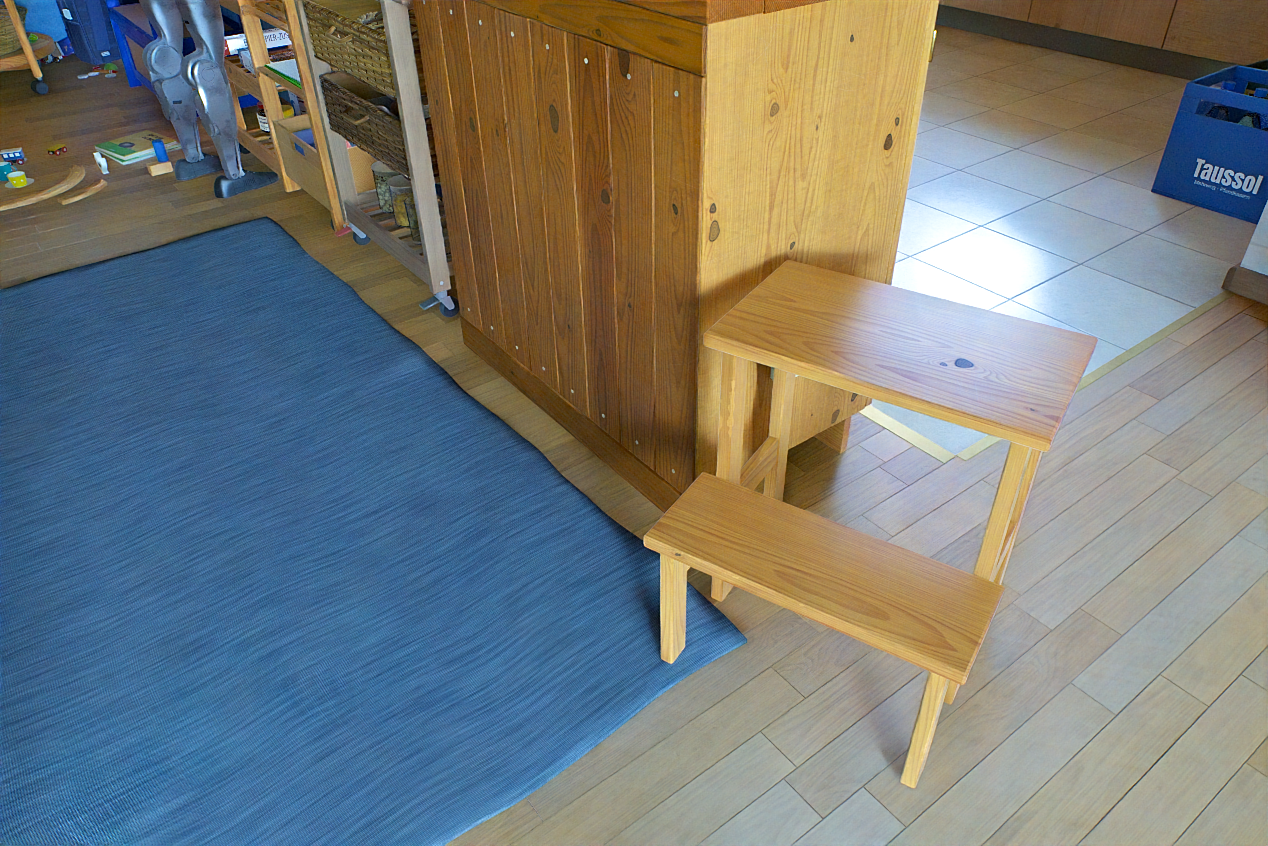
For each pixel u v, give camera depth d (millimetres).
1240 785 1153
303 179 2601
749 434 1498
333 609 1407
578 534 1527
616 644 1338
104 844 1105
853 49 1222
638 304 1396
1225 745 1199
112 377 1949
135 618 1398
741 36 1094
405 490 1633
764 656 1329
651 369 1437
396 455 1715
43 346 2057
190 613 1404
